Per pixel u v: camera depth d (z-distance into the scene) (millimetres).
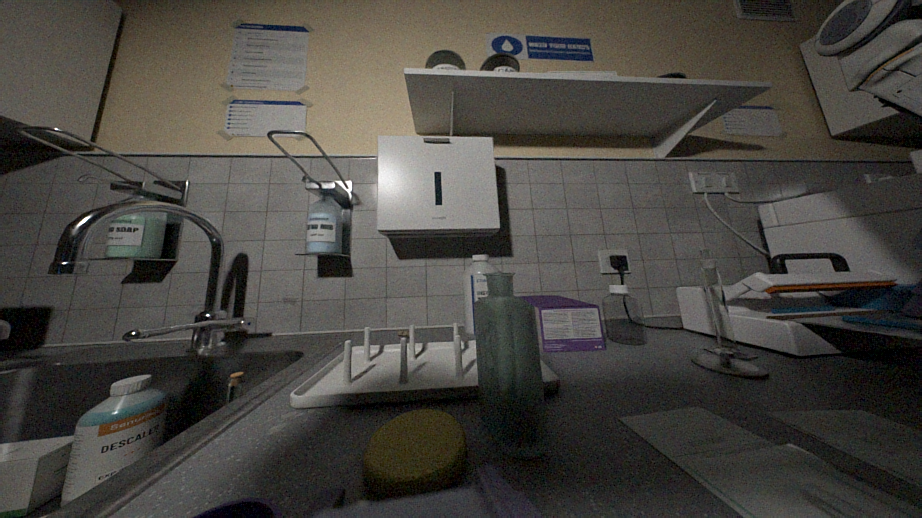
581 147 687
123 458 299
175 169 579
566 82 491
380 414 224
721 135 732
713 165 700
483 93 515
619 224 643
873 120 673
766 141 741
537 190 642
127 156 575
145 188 492
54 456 291
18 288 509
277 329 533
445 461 152
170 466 167
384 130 649
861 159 736
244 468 166
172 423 375
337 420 217
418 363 338
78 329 504
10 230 528
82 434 287
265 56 661
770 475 147
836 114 735
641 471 154
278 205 582
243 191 582
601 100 547
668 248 641
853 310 386
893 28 276
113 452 294
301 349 420
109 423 295
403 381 280
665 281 624
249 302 538
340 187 546
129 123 599
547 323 379
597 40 762
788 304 423
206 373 397
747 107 757
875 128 711
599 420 206
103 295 519
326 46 682
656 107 578
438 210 497
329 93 656
